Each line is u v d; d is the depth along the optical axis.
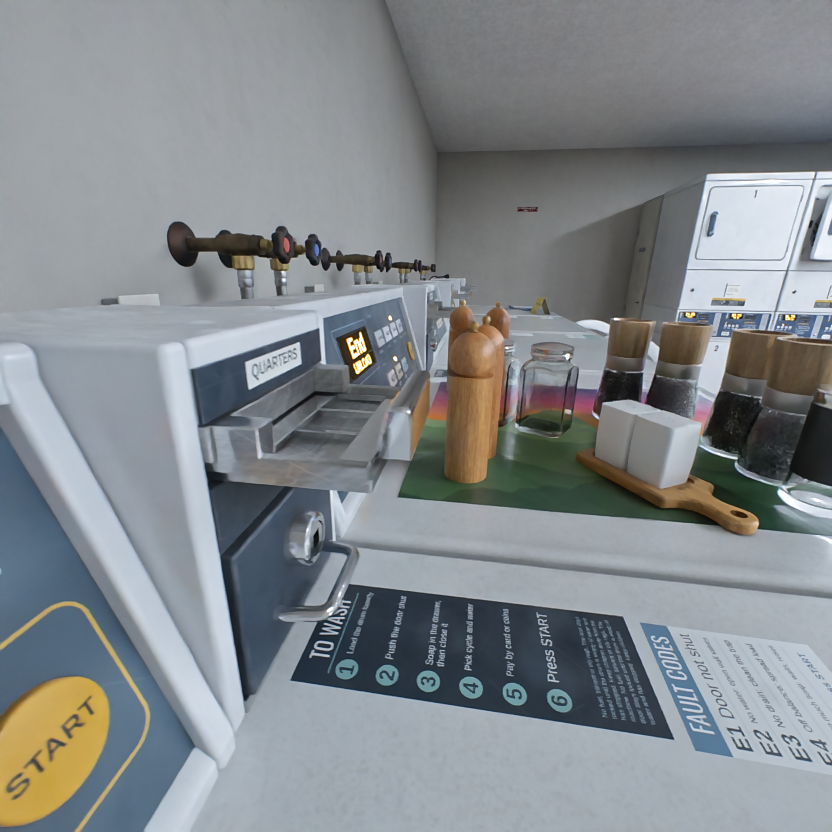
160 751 0.158
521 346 1.252
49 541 0.139
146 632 0.156
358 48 1.515
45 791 0.120
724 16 1.920
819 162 3.698
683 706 0.207
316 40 1.155
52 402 0.141
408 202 2.693
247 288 0.685
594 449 0.479
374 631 0.247
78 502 0.142
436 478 0.432
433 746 0.188
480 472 0.422
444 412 0.636
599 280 4.258
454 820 0.163
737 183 2.901
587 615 0.261
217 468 0.160
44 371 0.140
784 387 0.409
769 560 0.316
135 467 0.147
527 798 0.170
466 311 0.699
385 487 0.414
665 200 3.544
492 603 0.269
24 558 0.131
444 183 4.181
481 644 0.239
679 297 3.193
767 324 3.157
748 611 0.267
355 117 1.529
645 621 0.258
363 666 0.225
